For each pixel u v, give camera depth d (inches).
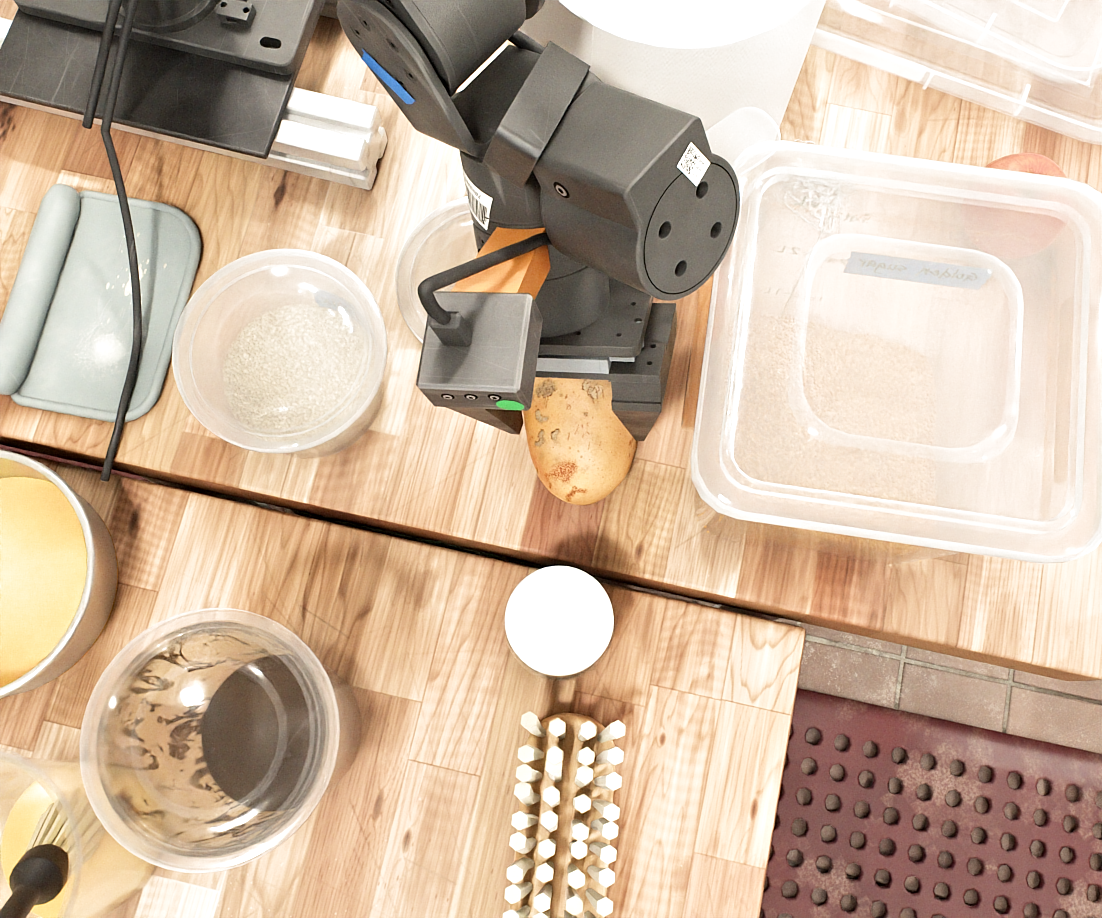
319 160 25.99
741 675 24.80
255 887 23.66
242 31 25.55
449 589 25.29
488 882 23.69
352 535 25.60
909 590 24.50
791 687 24.73
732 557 24.69
